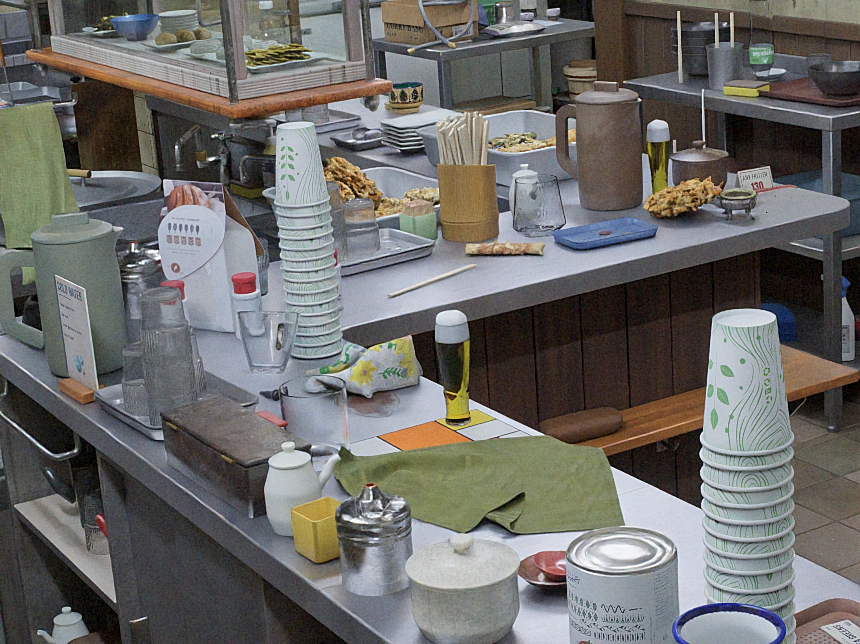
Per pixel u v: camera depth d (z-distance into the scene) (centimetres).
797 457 462.1
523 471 209.5
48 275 252.8
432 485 204.4
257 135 440.9
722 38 510.1
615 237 305.5
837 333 468.3
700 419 313.7
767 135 532.1
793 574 155.6
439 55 662.4
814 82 471.4
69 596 302.7
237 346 265.8
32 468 294.2
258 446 204.6
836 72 463.3
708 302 325.4
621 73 583.6
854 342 482.1
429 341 296.0
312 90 374.7
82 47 443.7
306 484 195.2
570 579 158.4
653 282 317.6
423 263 303.6
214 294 272.0
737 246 308.1
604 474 206.8
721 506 152.4
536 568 182.2
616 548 160.1
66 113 566.5
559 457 212.9
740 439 149.6
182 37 424.6
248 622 210.3
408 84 446.5
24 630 303.4
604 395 317.5
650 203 320.9
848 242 470.1
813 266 526.6
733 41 495.6
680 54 510.5
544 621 172.6
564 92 898.2
